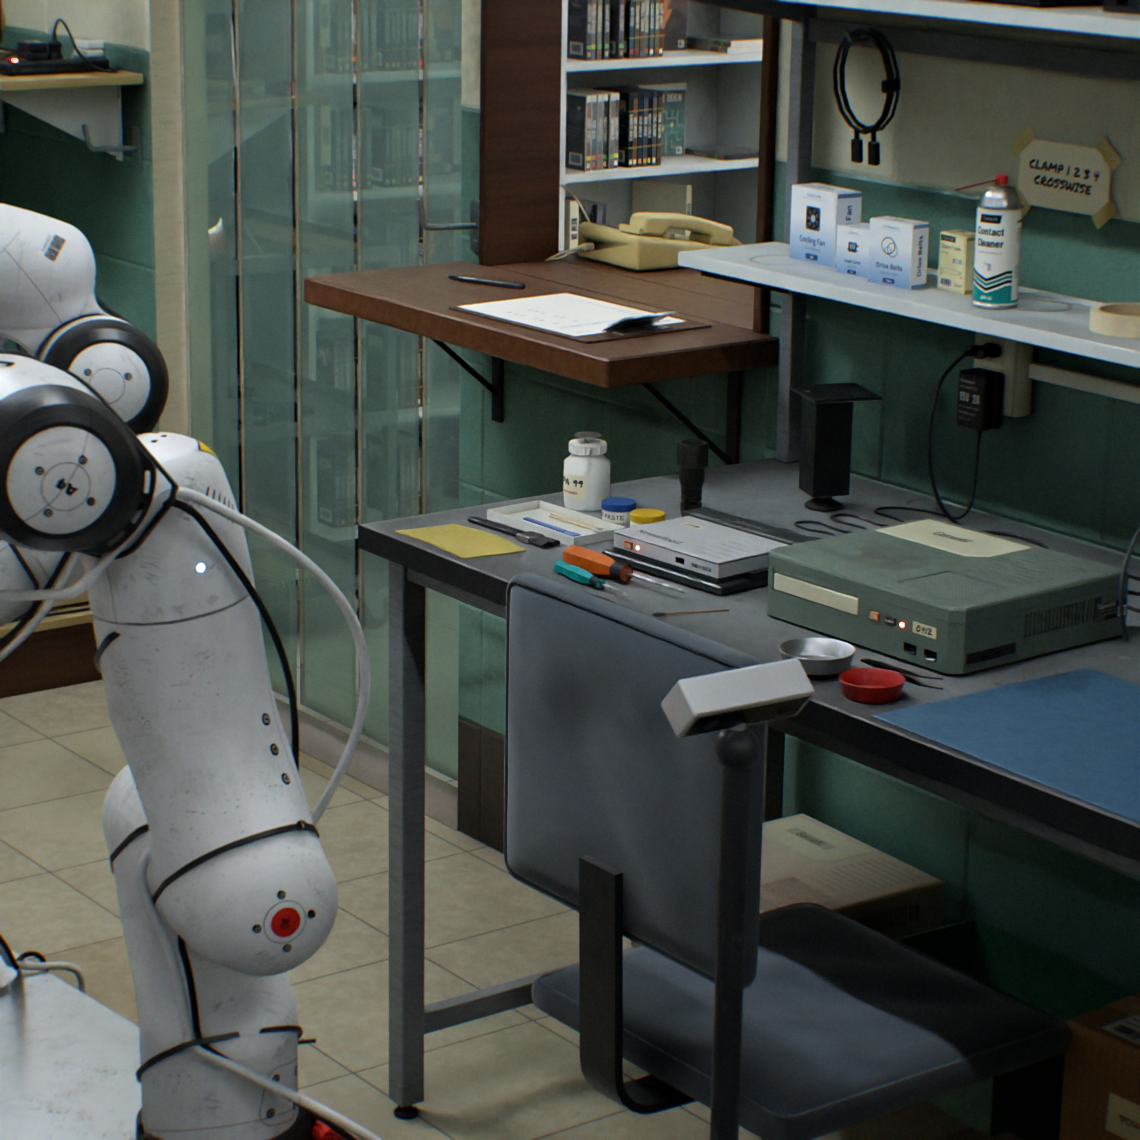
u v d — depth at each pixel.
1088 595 3.095
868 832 3.956
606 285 4.329
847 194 3.646
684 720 1.703
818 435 3.637
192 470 1.872
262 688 1.931
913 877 3.783
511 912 4.464
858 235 3.587
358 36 6.080
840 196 3.640
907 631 3.031
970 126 3.600
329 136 6.065
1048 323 3.314
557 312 4.082
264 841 1.888
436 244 6.443
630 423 4.255
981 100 3.578
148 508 1.831
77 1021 2.525
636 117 6.564
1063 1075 3.330
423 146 6.362
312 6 5.960
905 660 3.053
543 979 3.164
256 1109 1.993
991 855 3.764
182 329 5.428
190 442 1.895
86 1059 2.451
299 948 1.898
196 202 5.386
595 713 2.891
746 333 3.971
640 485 3.792
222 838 1.888
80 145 5.535
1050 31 3.468
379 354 6.394
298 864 1.890
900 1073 2.939
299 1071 3.905
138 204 5.377
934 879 3.777
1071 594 3.077
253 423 5.771
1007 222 3.366
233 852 1.882
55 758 5.125
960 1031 3.023
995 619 3.008
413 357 6.354
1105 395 3.460
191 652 1.886
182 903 1.902
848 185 3.796
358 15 6.069
